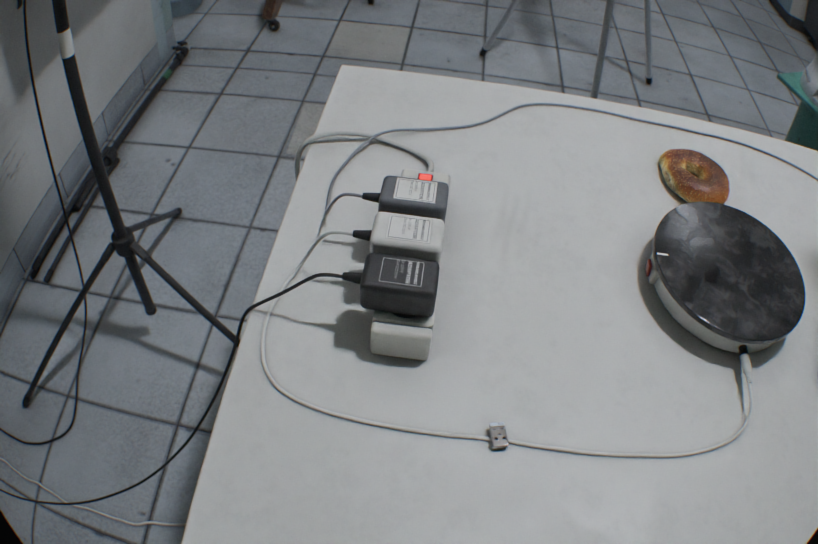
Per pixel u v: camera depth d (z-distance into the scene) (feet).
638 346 1.964
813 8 9.199
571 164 2.554
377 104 2.735
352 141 2.550
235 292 5.009
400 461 1.661
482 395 1.816
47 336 4.535
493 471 1.657
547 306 2.052
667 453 1.707
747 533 1.512
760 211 2.469
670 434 1.751
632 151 2.653
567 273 2.154
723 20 9.593
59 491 3.671
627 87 7.540
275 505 1.546
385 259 1.802
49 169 5.172
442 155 2.528
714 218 2.213
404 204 1.968
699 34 8.977
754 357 1.952
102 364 4.436
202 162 6.038
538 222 2.311
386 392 1.803
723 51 8.695
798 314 1.922
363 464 1.648
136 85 6.702
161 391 4.347
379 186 2.380
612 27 8.677
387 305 1.785
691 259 2.060
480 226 2.275
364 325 1.955
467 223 2.281
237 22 8.003
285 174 5.986
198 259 5.210
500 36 8.114
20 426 3.949
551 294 2.087
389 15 8.302
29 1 4.059
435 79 2.902
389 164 2.469
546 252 2.213
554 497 1.611
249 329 1.911
